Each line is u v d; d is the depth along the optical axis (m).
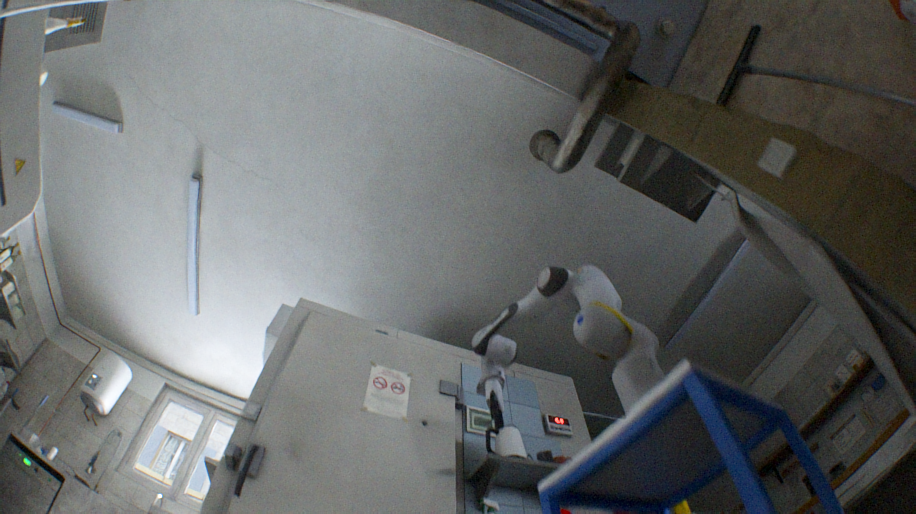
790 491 2.184
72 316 2.658
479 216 2.260
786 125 0.669
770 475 2.462
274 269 2.419
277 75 1.796
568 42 1.619
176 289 2.493
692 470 0.643
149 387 2.724
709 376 0.484
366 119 1.953
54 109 1.598
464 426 1.864
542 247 2.377
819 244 0.653
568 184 2.166
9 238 1.595
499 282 2.503
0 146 0.481
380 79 1.846
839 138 0.740
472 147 2.049
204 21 1.585
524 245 2.367
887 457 1.151
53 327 2.421
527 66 1.529
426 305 2.585
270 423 1.366
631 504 0.669
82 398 2.042
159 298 2.535
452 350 2.335
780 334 2.906
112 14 1.428
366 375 1.804
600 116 1.525
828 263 0.616
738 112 0.846
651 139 1.334
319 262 2.399
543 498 0.610
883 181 0.410
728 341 2.893
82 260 2.329
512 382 2.289
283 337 1.863
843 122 0.727
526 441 1.926
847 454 1.816
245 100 1.850
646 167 1.393
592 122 1.533
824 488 0.393
